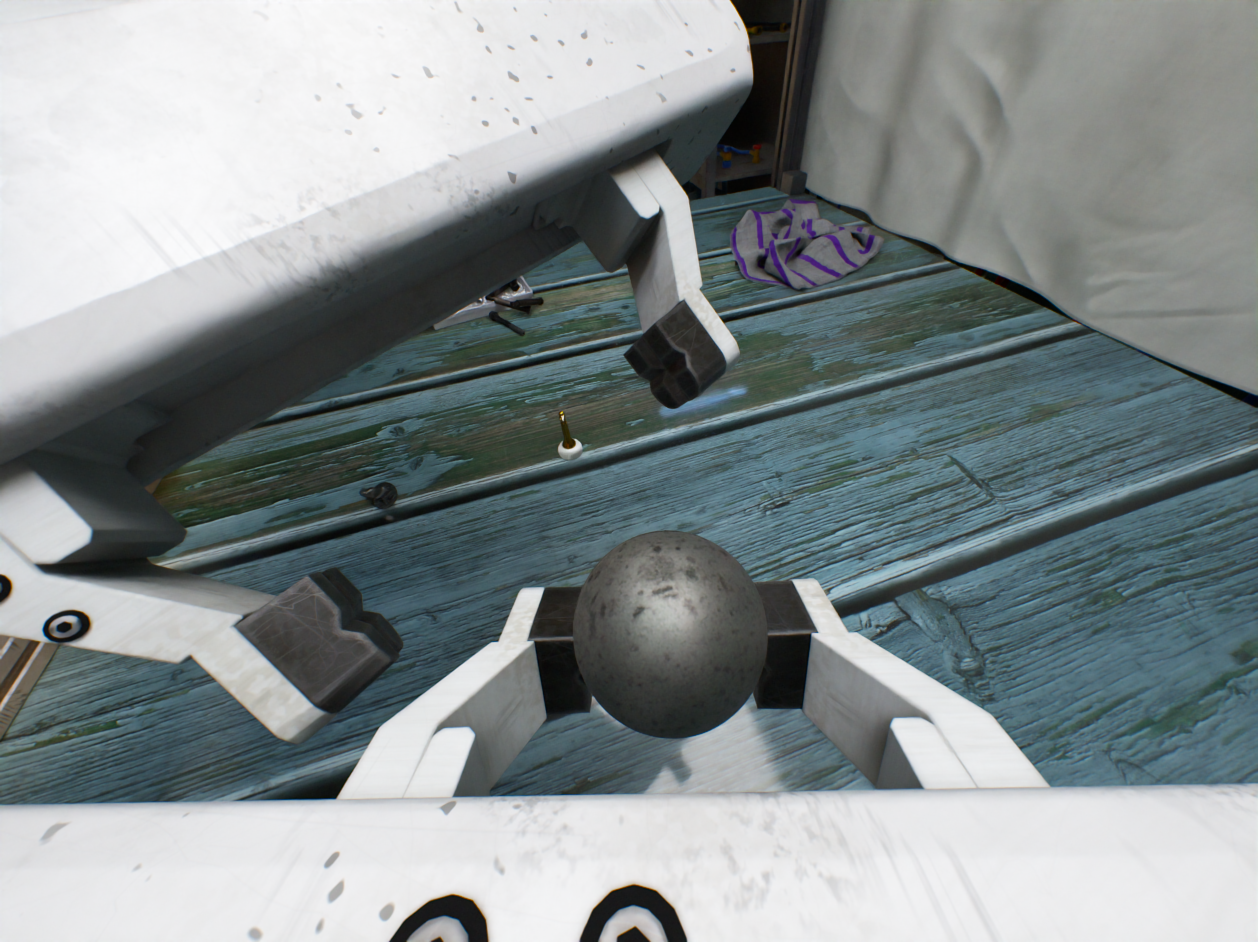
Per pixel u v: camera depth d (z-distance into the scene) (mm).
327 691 59
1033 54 520
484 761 69
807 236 722
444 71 69
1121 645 284
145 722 294
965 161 634
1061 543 337
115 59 53
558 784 254
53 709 304
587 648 67
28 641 318
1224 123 396
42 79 50
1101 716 258
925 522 358
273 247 57
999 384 469
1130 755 245
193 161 55
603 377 529
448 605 337
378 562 369
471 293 95
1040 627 295
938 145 658
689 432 451
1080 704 263
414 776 54
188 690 306
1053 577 319
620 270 737
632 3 87
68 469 56
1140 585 310
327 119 61
